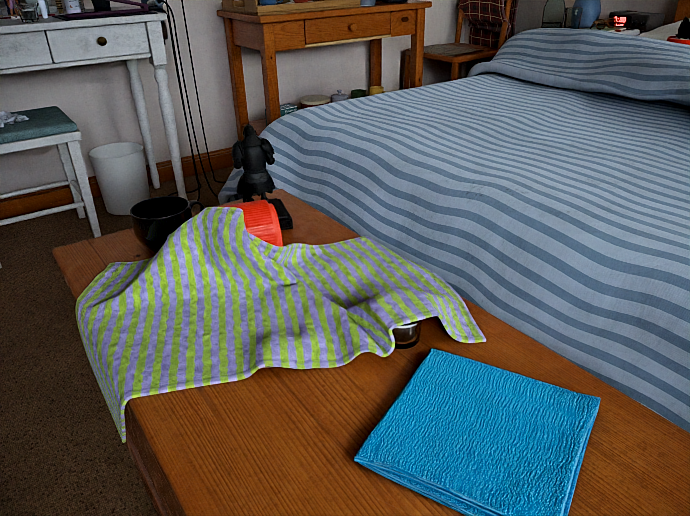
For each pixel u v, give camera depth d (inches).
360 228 43.65
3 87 84.06
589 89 55.21
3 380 55.69
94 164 86.64
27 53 69.78
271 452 22.60
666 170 36.90
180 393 25.77
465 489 20.15
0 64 68.61
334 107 54.39
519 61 65.42
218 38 99.73
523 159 40.17
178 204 39.49
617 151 41.14
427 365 26.20
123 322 30.57
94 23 71.56
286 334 28.81
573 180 36.39
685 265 26.86
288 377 26.57
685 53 50.10
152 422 24.20
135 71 90.88
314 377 26.52
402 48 123.91
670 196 33.58
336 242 38.77
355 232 44.20
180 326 30.14
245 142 38.67
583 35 60.10
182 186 88.21
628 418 23.77
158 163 101.84
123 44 75.65
